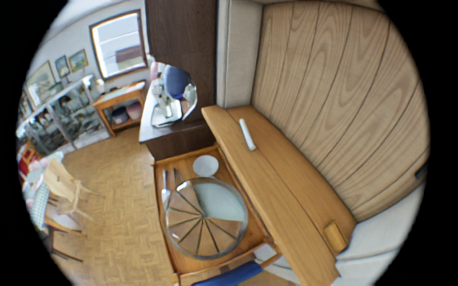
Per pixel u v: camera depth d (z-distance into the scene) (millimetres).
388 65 79
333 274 116
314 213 251
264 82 504
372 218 144
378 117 142
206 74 559
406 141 76
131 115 1796
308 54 270
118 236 767
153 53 401
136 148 1655
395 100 90
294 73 347
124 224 879
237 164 373
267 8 303
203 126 712
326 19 161
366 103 165
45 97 714
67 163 1219
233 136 463
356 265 79
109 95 1424
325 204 264
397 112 91
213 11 354
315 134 343
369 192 174
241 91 576
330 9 132
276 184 324
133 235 824
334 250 162
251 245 408
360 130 196
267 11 312
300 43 275
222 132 478
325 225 220
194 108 664
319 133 327
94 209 881
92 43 935
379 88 121
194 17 350
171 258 345
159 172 652
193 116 696
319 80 273
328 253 163
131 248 722
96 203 942
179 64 474
